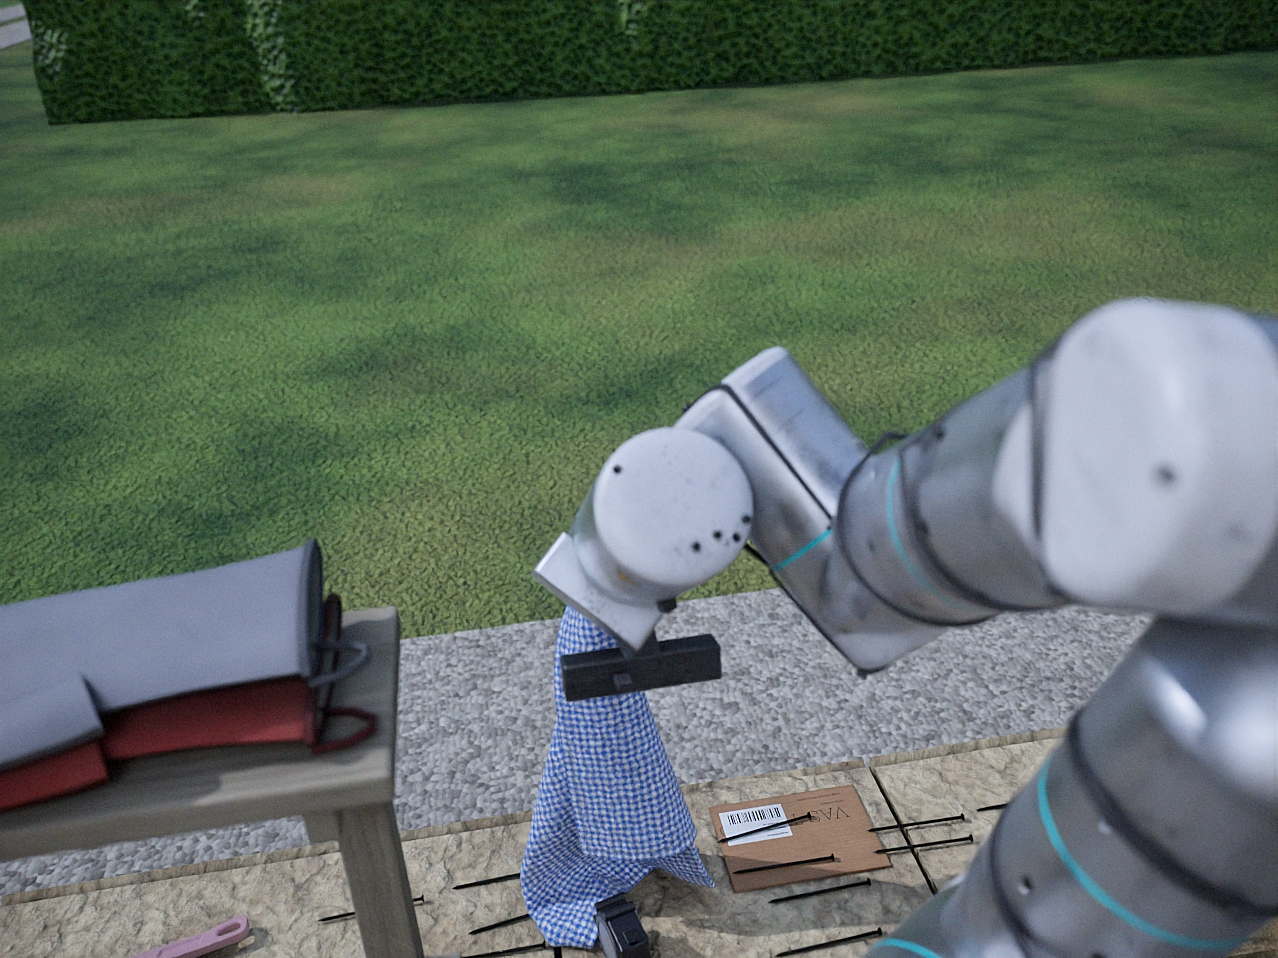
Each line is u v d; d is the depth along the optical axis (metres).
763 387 0.700
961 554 0.487
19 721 0.584
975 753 1.368
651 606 0.791
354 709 0.657
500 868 1.246
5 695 0.608
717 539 0.656
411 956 0.881
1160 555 0.316
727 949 1.136
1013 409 0.437
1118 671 0.444
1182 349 0.316
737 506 0.665
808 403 0.708
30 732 0.581
